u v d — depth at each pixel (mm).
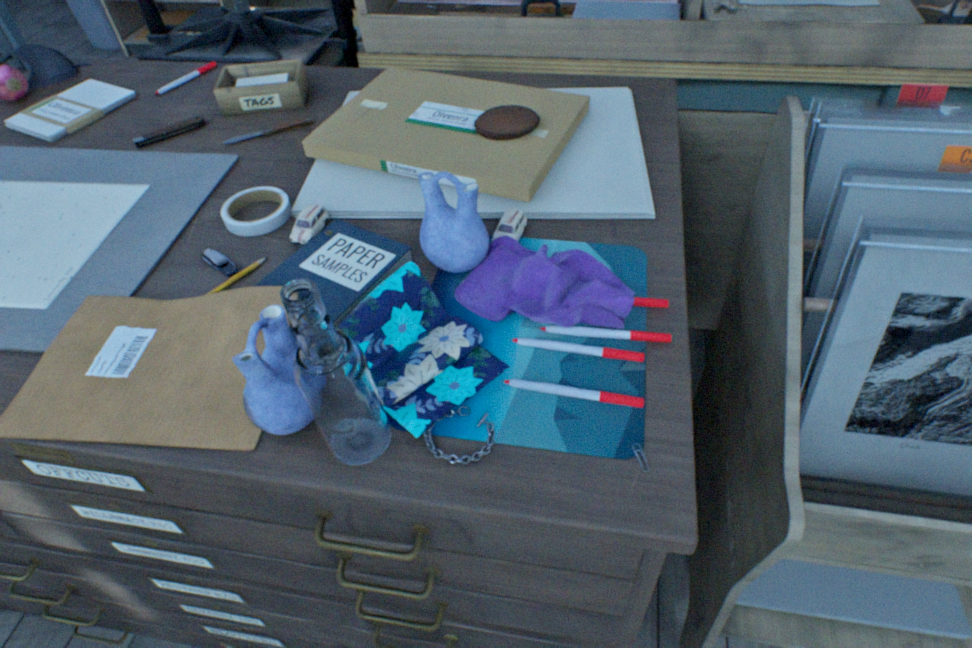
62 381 710
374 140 989
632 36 1185
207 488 691
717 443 1148
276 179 988
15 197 978
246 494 683
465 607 813
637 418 640
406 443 635
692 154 1361
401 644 988
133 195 965
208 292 810
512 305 759
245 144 1069
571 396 658
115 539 875
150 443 646
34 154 1070
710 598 1082
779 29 1130
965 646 1130
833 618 1164
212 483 679
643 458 606
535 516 574
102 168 1026
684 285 775
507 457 618
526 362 699
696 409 1392
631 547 606
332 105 1151
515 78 1189
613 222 866
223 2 3296
